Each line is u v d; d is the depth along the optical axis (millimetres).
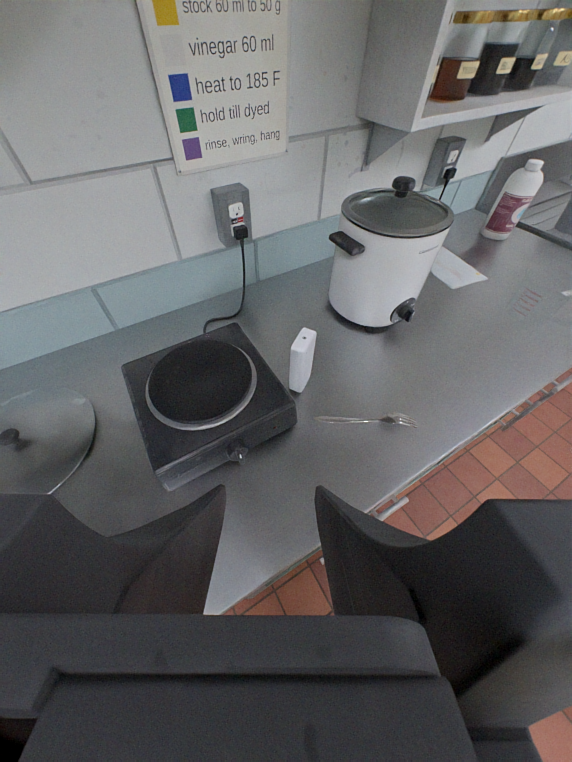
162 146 534
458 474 1368
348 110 658
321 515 123
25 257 544
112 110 470
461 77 620
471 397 584
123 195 555
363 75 616
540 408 1586
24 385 616
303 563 1155
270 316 745
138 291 700
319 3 508
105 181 527
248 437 481
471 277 837
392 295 620
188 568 84
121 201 560
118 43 427
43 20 382
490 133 921
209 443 453
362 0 535
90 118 464
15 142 442
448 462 1404
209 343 569
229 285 822
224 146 578
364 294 633
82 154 488
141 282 689
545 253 918
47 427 532
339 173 755
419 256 557
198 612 97
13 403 573
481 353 657
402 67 544
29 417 545
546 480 1346
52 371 639
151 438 459
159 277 703
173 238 660
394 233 518
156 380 513
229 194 606
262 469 497
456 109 618
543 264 879
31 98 421
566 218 991
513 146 1029
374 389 599
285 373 628
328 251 925
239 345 584
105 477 492
